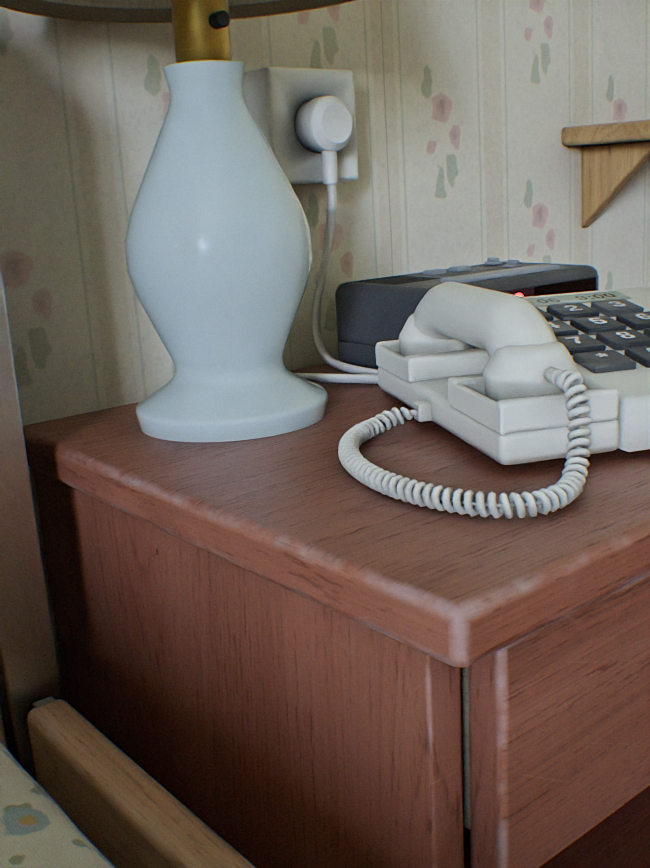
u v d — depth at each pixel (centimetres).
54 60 61.1
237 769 48.6
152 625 53.0
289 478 46.7
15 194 60.9
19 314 62.4
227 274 52.3
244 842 49.8
